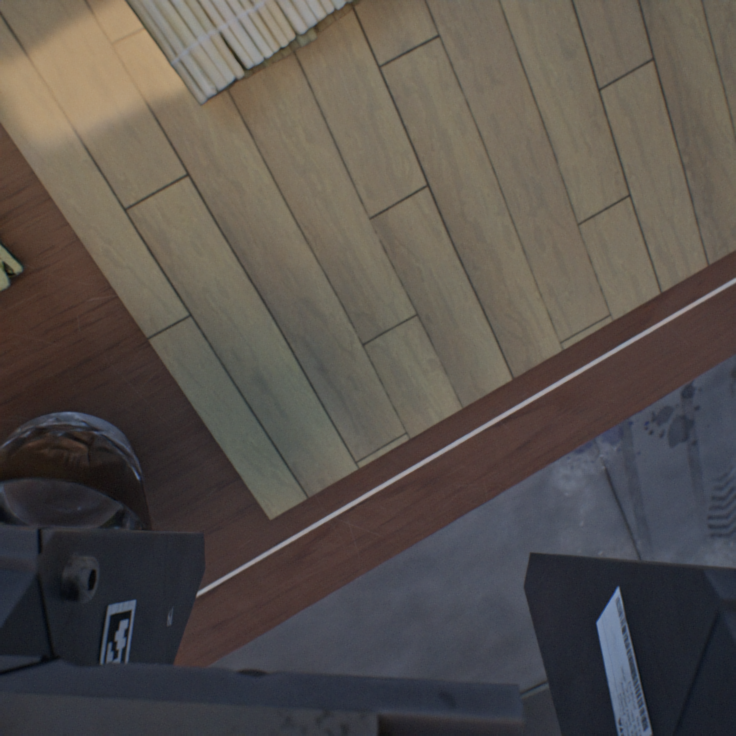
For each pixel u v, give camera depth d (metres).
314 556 0.388
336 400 0.359
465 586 1.536
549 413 0.397
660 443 1.542
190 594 0.163
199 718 0.063
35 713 0.063
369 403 0.365
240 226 0.319
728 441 1.591
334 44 0.304
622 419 0.411
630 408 0.410
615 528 1.591
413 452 0.382
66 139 0.290
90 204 0.300
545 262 0.364
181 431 0.345
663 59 0.344
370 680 0.068
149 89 0.291
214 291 0.325
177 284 0.320
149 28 0.278
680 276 0.387
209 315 0.329
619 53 0.337
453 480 0.395
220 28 0.282
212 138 0.304
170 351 0.329
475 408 0.383
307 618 1.457
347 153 0.320
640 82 0.345
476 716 0.065
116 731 0.062
